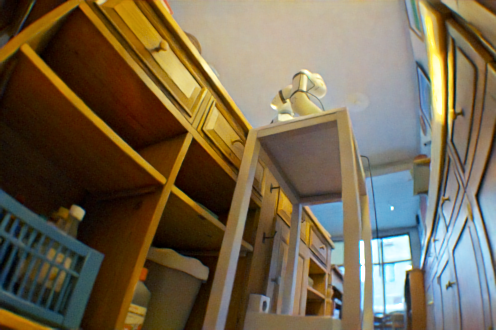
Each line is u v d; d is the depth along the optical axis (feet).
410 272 6.862
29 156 2.168
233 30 9.263
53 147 1.854
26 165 2.122
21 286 0.887
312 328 1.428
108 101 2.176
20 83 1.292
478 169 1.542
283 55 9.792
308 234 4.639
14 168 1.992
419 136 11.461
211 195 3.210
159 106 2.135
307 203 3.467
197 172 2.846
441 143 2.411
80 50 1.748
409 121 11.058
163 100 2.107
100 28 1.603
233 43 9.710
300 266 3.827
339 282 6.414
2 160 1.880
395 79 9.567
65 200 2.467
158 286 2.149
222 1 8.386
